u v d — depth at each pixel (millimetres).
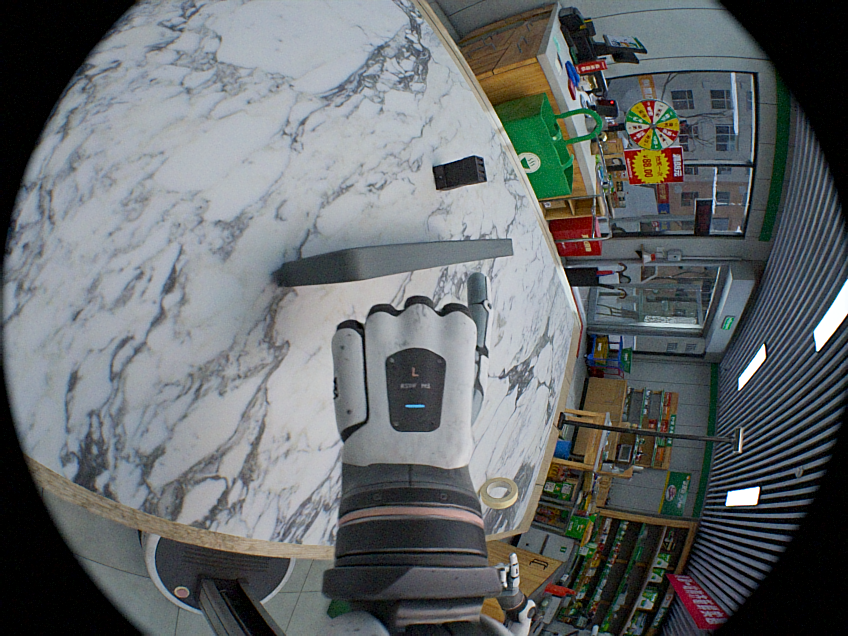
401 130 387
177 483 186
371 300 363
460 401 144
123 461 150
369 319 164
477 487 592
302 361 294
